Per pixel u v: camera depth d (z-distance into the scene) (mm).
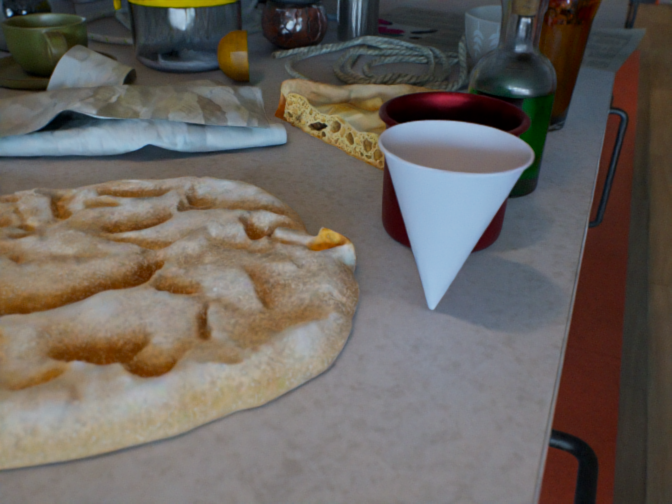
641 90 3942
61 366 276
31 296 323
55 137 503
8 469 246
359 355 309
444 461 254
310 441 261
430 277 323
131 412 255
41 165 502
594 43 924
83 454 247
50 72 697
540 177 500
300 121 590
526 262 388
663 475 1370
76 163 507
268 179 487
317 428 268
